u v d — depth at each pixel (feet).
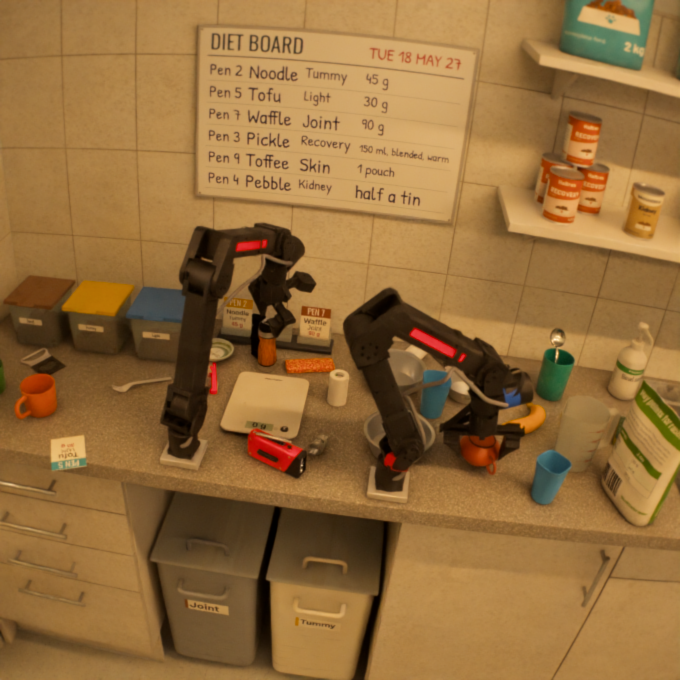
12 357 5.631
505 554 4.954
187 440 4.662
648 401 4.467
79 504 5.174
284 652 6.377
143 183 5.647
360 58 4.830
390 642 5.724
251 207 5.686
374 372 4.060
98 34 4.904
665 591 5.046
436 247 5.710
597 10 3.946
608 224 4.879
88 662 6.640
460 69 4.789
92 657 6.694
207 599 5.997
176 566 5.763
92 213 5.851
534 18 4.517
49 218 5.915
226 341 5.904
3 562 5.789
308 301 6.145
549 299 5.853
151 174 5.593
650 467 4.369
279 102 5.096
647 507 4.472
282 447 4.709
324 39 4.771
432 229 5.622
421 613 5.448
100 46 4.964
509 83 4.843
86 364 5.626
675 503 4.802
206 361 4.560
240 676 6.722
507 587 5.165
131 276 6.185
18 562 5.523
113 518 5.213
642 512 4.505
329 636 6.122
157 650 6.631
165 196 5.700
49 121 5.371
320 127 5.182
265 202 5.647
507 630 5.481
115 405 5.235
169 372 5.622
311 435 5.138
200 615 6.169
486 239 5.613
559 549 4.872
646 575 4.955
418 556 5.057
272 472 4.797
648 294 5.691
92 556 5.530
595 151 4.750
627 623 5.312
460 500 4.711
